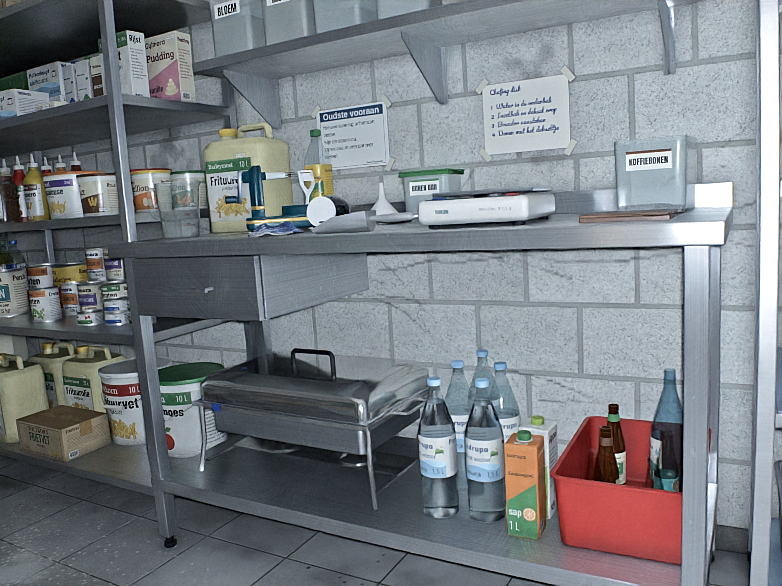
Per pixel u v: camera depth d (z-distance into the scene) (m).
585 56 1.641
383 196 1.816
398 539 1.442
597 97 1.642
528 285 1.813
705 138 1.535
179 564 1.770
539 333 1.816
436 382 1.472
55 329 2.094
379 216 1.401
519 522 1.385
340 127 2.028
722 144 1.521
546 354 1.815
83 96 2.254
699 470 1.106
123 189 1.816
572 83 1.668
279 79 2.117
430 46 1.765
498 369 1.571
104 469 2.124
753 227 1.516
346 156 2.033
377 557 1.750
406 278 1.999
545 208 1.371
